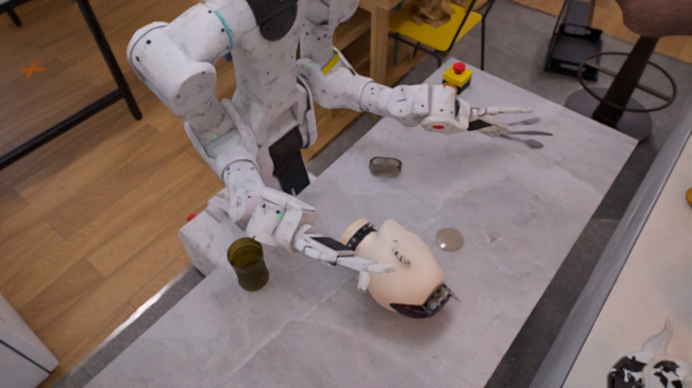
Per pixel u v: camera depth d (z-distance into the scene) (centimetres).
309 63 125.6
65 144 255.6
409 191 128.9
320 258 75.5
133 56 88.9
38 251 214.4
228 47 92.1
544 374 140.9
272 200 89.4
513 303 108.4
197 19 87.8
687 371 77.0
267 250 118.4
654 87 274.3
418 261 100.6
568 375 89.8
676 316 96.5
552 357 146.5
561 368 117.2
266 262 116.3
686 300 98.6
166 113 269.1
